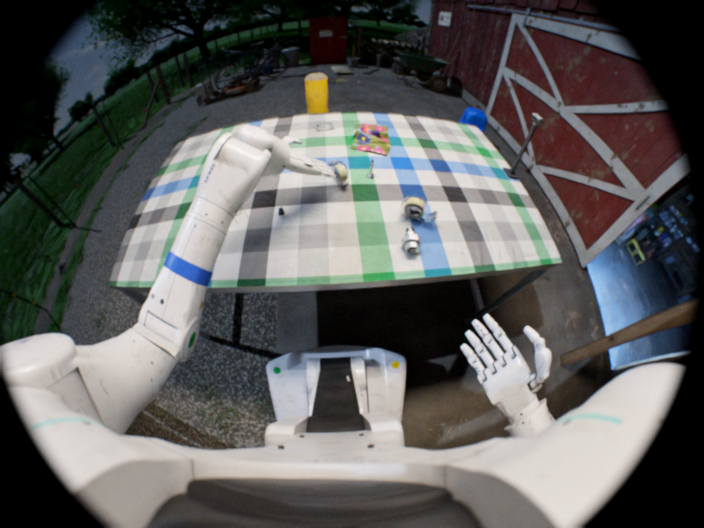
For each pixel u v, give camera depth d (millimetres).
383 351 842
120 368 127
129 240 581
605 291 1279
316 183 677
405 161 744
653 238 1702
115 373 115
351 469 93
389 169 717
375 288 1380
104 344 132
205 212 299
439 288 1377
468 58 2543
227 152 310
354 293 1364
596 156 970
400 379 782
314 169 517
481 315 1059
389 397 747
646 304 1071
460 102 3135
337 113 935
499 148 2348
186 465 54
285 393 751
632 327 425
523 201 680
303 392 756
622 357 850
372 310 1311
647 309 1027
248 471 80
